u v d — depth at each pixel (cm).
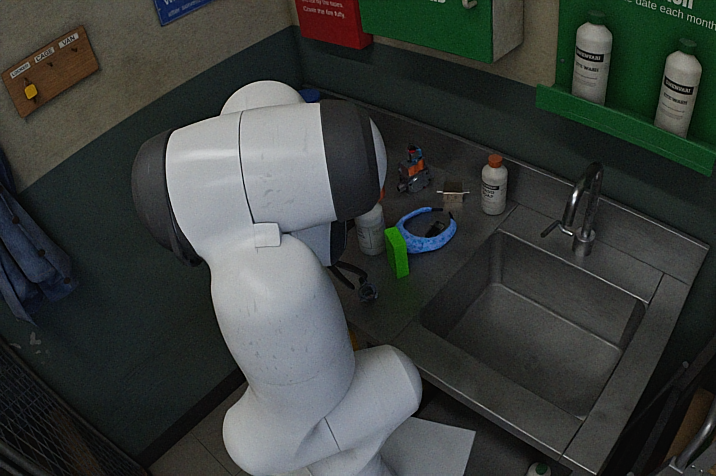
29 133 97.9
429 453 88.1
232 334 39.6
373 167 39.6
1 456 102.6
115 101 112.5
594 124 85.4
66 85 99.0
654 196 95.8
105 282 131.2
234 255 39.4
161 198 38.4
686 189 88.8
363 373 58.5
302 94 145.0
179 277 152.1
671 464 69.1
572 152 105.3
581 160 104.8
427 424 92.4
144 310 146.0
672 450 102.8
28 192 103.3
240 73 138.0
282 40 143.7
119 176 122.3
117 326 140.0
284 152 38.0
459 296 118.3
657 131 76.4
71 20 94.1
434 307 109.8
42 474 66.7
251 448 54.2
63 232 115.2
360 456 63.1
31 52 90.0
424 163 128.5
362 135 38.9
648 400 132.8
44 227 110.2
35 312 115.9
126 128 118.2
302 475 87.7
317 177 38.6
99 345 137.0
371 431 58.0
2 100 89.2
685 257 95.5
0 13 79.9
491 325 122.2
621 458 121.6
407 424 92.9
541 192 116.2
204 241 39.9
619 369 88.2
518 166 116.5
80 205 116.4
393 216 126.0
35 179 103.6
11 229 88.5
